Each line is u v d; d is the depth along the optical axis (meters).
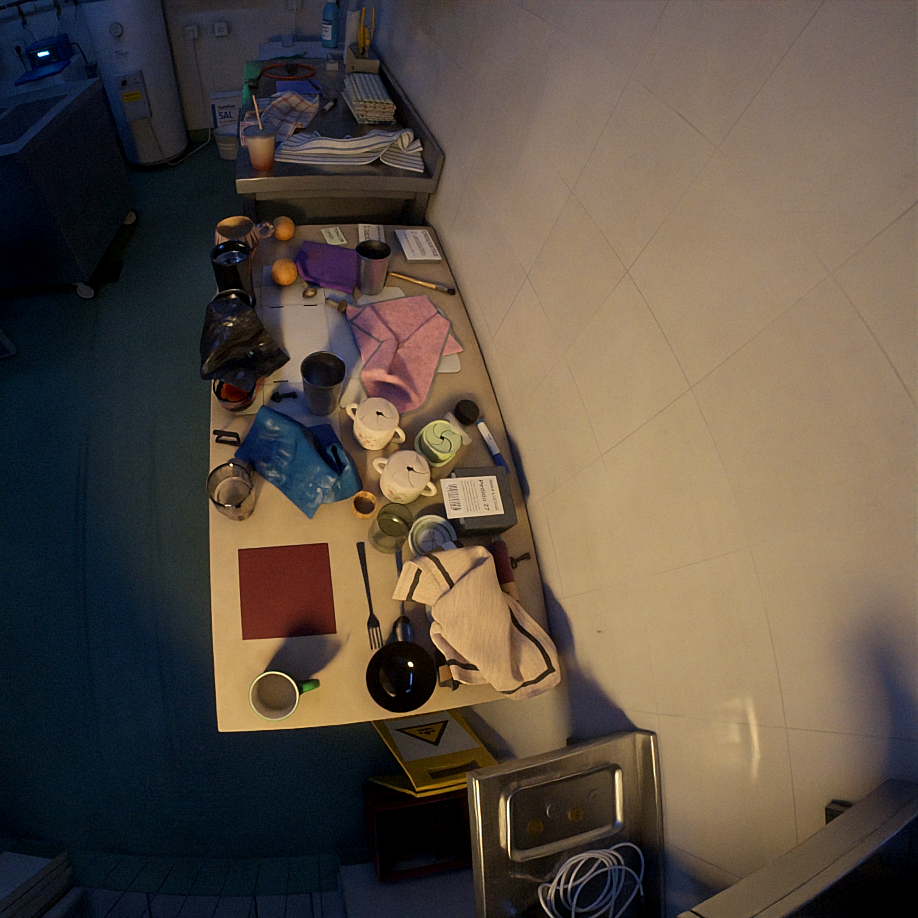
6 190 1.278
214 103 2.241
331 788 1.277
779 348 0.269
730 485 0.350
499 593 0.661
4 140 1.320
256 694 0.668
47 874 0.918
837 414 0.222
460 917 0.750
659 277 0.405
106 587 1.490
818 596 0.246
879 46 0.111
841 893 0.107
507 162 0.676
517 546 0.798
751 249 0.272
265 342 0.898
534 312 0.713
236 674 0.709
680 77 0.273
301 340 0.948
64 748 1.277
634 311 0.463
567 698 0.678
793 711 0.257
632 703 0.505
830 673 0.226
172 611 1.471
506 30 0.528
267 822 1.229
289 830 1.221
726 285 0.313
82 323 1.925
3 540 1.533
